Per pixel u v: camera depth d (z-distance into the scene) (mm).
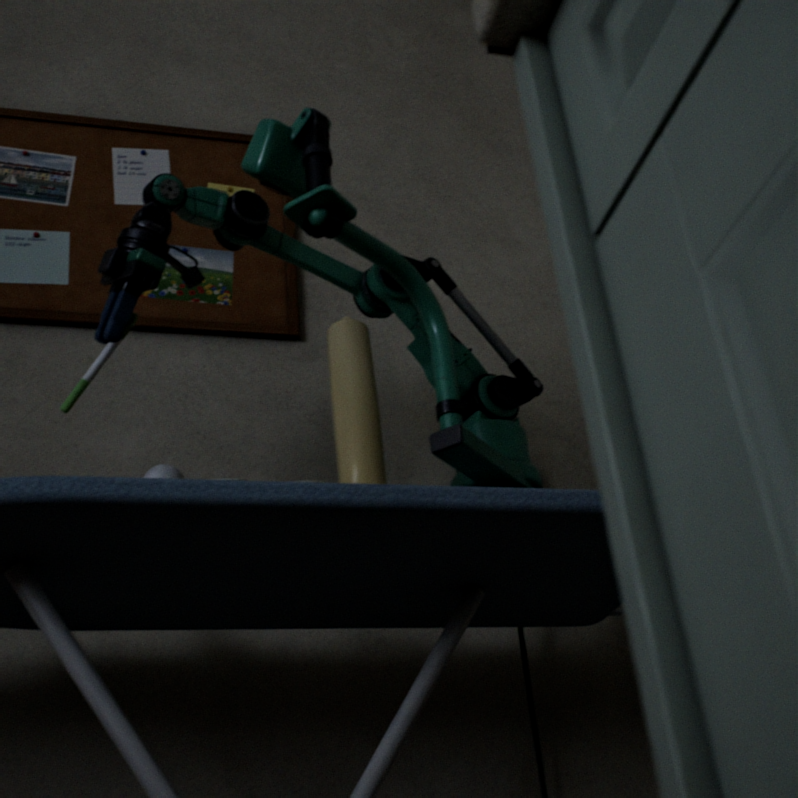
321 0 2059
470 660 1424
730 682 383
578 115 543
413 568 1169
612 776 1388
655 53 464
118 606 1185
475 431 1286
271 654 1362
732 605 384
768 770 358
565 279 516
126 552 1060
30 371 1490
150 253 1182
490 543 1128
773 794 355
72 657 1018
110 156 1715
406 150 1901
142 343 1558
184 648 1339
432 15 2118
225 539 1056
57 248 1596
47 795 1214
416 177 1872
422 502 1041
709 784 390
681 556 421
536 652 1453
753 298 394
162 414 1505
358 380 1127
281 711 1328
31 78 1774
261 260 1680
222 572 1128
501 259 1819
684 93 443
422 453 1576
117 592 1149
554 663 1451
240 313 1617
